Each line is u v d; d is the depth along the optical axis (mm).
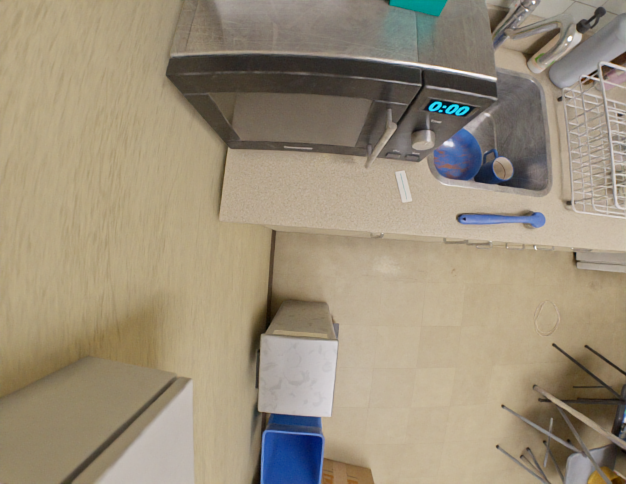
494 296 1401
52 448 108
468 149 657
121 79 232
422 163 522
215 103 325
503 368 1373
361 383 1372
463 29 257
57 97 167
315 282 1408
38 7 137
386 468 1336
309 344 817
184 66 256
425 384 1370
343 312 1398
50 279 177
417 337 1388
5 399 133
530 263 1412
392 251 1418
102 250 236
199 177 457
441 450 1342
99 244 231
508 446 1339
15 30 127
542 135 534
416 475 1332
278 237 1422
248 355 931
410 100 286
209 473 525
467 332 1388
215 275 576
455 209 516
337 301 1402
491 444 1341
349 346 1386
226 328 666
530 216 477
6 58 125
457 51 255
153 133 303
